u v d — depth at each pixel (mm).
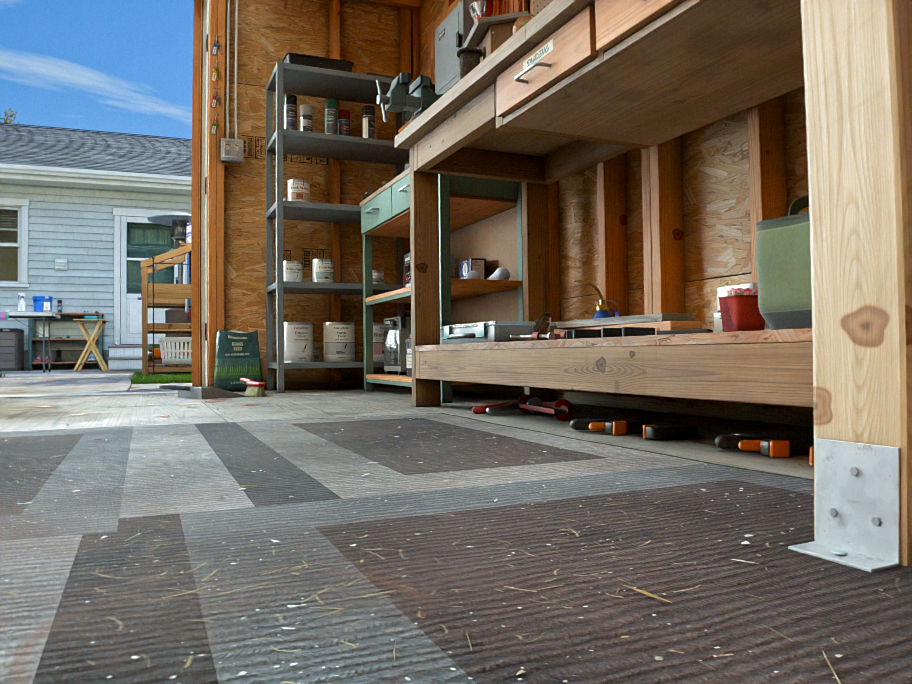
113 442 1386
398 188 2875
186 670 371
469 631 425
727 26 1224
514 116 1711
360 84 3557
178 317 9029
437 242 2372
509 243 2808
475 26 1993
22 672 364
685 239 2034
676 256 2026
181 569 553
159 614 454
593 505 773
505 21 1997
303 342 3437
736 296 1129
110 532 670
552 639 411
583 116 1706
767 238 1038
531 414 1994
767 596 474
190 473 1012
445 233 2522
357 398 2826
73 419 1959
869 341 557
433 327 2361
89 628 428
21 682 352
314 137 3387
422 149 2265
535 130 1818
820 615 436
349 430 1583
